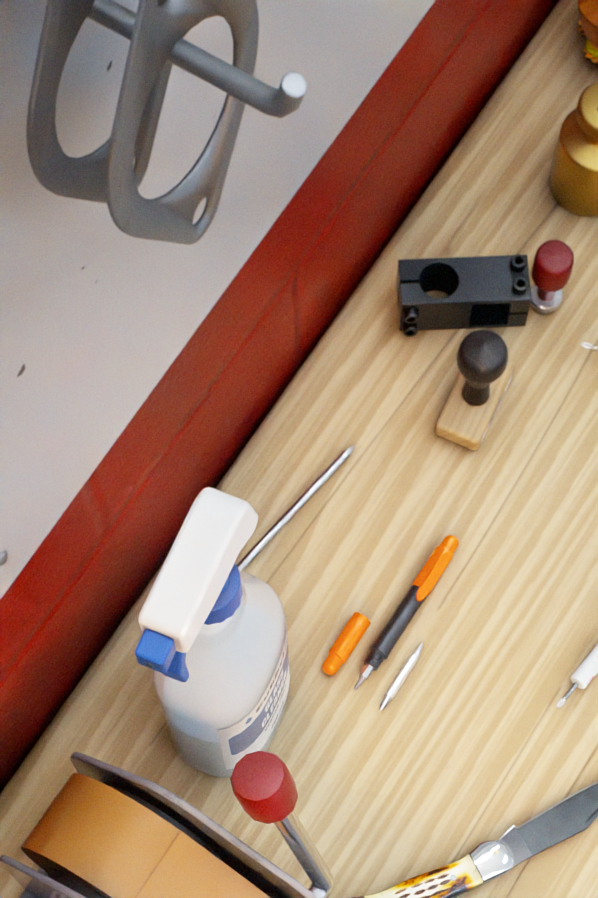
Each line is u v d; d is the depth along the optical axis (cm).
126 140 49.9
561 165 104.7
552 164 108.7
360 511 102.7
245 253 81.2
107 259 67.7
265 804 75.1
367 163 96.4
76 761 88.6
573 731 99.8
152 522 97.3
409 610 100.1
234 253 79.9
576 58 110.6
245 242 80.4
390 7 80.5
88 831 83.4
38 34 53.9
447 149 109.3
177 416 91.2
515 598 101.7
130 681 99.8
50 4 47.9
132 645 100.3
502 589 101.8
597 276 106.9
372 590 101.5
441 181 108.2
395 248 107.0
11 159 56.6
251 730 91.7
